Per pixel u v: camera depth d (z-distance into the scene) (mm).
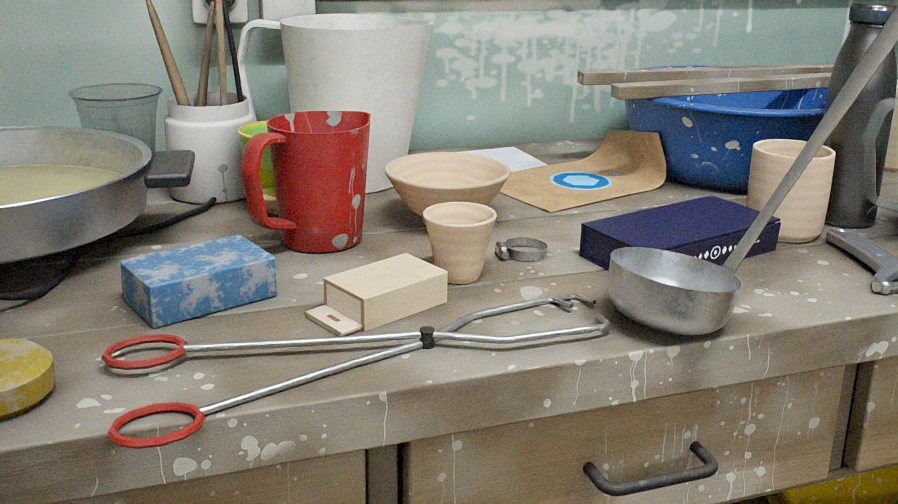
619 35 1278
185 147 954
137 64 1073
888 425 833
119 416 568
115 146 923
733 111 992
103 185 759
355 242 862
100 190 762
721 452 771
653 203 1019
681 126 1045
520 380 643
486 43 1215
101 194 764
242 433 581
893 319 754
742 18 1341
